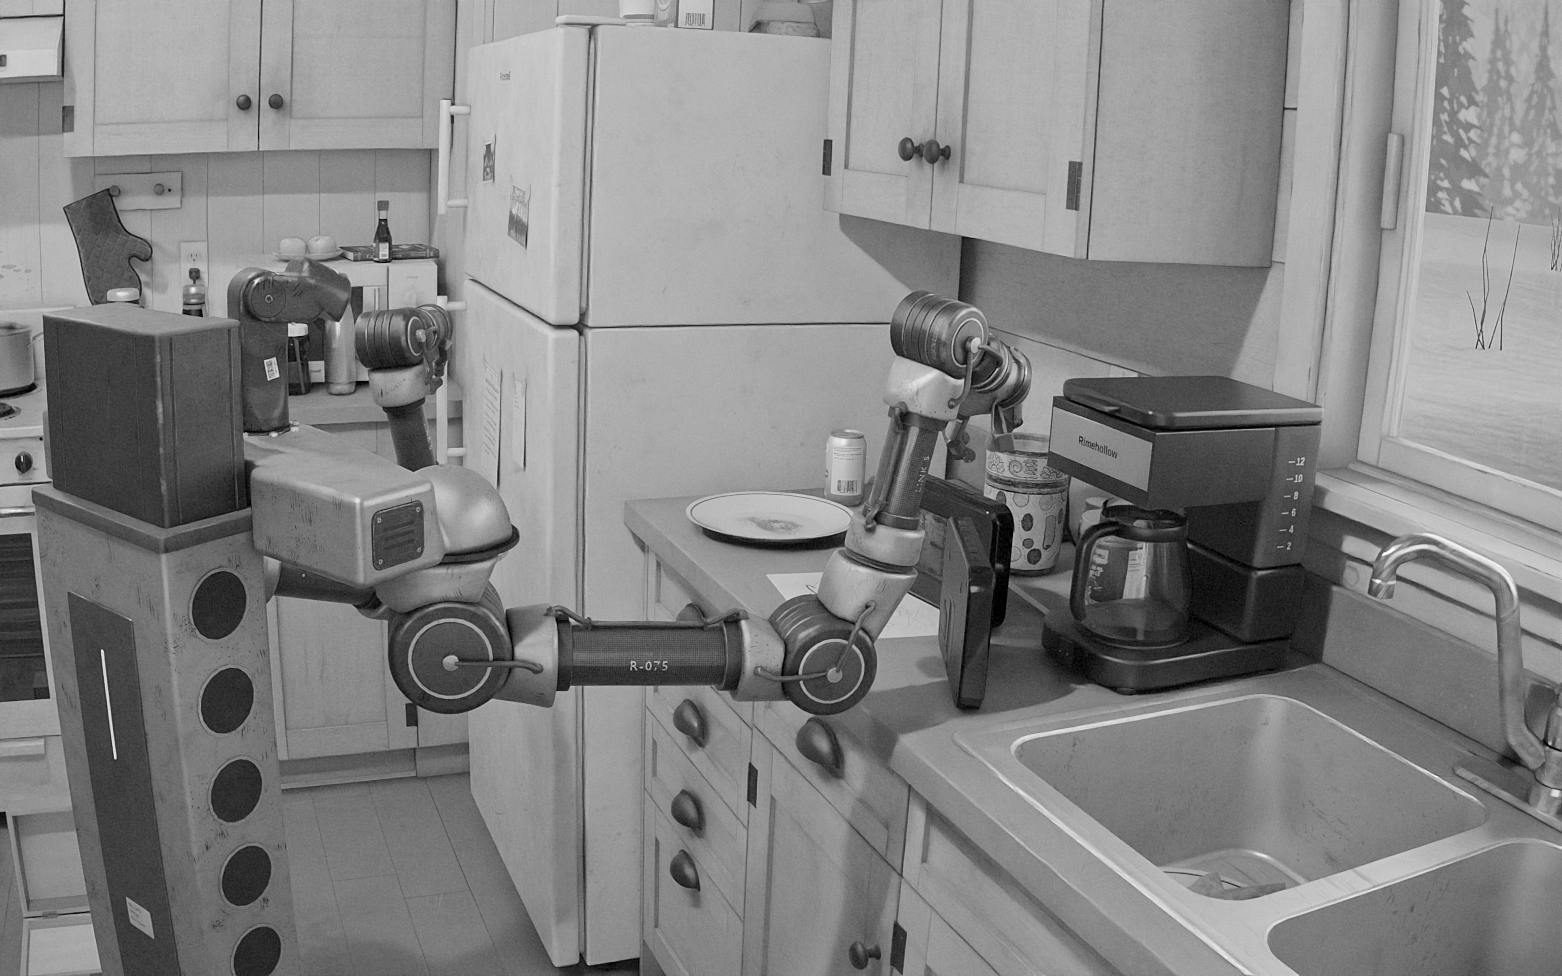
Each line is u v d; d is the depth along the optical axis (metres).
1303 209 1.671
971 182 1.849
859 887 1.631
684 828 2.216
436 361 1.974
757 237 2.271
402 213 3.434
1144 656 1.577
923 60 1.924
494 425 2.587
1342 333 1.676
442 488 1.266
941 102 1.888
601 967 2.554
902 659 1.658
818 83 2.242
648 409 2.274
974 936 1.386
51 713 2.767
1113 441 1.550
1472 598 1.461
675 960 2.316
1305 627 1.715
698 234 2.230
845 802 1.654
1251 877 1.554
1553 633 1.354
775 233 2.282
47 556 1.276
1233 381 1.708
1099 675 1.587
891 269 2.381
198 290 2.857
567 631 1.350
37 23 2.671
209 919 1.250
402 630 1.269
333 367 2.973
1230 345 1.848
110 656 1.234
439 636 1.276
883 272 2.377
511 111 2.361
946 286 2.432
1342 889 1.144
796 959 1.843
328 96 2.994
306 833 2.961
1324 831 1.513
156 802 1.245
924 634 1.741
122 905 1.335
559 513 2.259
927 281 2.414
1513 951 1.240
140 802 1.260
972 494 1.767
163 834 1.251
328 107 3.001
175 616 1.171
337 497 1.150
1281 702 1.572
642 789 2.413
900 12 1.989
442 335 1.857
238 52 2.879
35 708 2.749
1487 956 1.248
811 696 1.404
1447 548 1.245
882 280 2.380
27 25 2.657
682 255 2.229
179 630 1.177
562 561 2.282
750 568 1.966
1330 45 1.592
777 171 2.255
